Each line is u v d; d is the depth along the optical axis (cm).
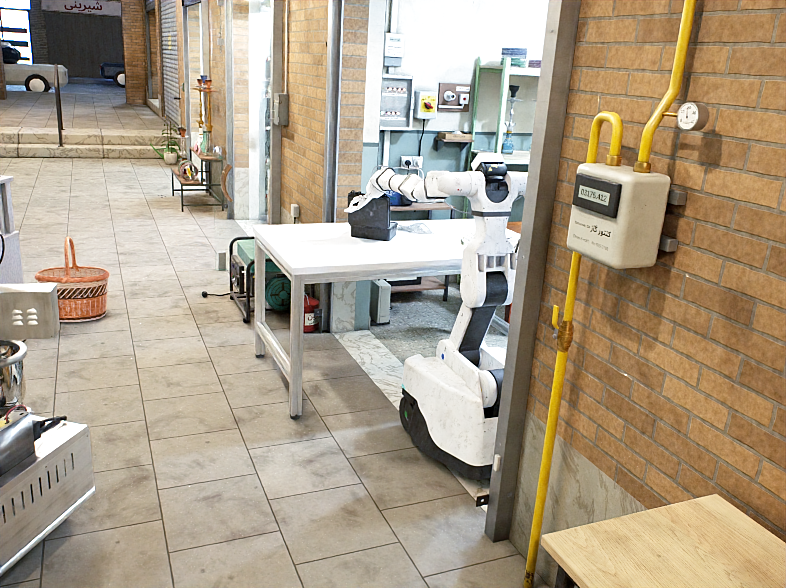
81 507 267.7
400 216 538.8
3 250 434.0
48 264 553.8
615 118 182.8
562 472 231.2
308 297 450.8
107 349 407.3
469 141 524.9
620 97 194.3
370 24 401.1
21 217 692.7
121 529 257.1
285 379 384.5
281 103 511.3
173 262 580.4
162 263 575.7
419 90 512.8
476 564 251.2
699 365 174.9
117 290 505.7
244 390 368.9
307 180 481.9
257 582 235.7
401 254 350.4
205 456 306.7
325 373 395.1
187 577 235.9
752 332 160.0
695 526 155.7
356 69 406.1
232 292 503.3
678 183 177.2
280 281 465.0
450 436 299.4
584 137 209.6
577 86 211.0
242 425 334.2
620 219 173.2
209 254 609.8
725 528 155.7
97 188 854.2
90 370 379.9
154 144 1134.2
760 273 157.0
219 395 361.8
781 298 152.6
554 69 210.4
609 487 209.8
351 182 426.5
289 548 253.0
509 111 547.0
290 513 272.4
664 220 182.4
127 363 391.1
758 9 153.0
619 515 206.5
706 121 161.2
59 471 239.0
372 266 332.1
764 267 155.9
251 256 455.3
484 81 530.7
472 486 297.8
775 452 156.5
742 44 157.3
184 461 302.0
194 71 985.1
